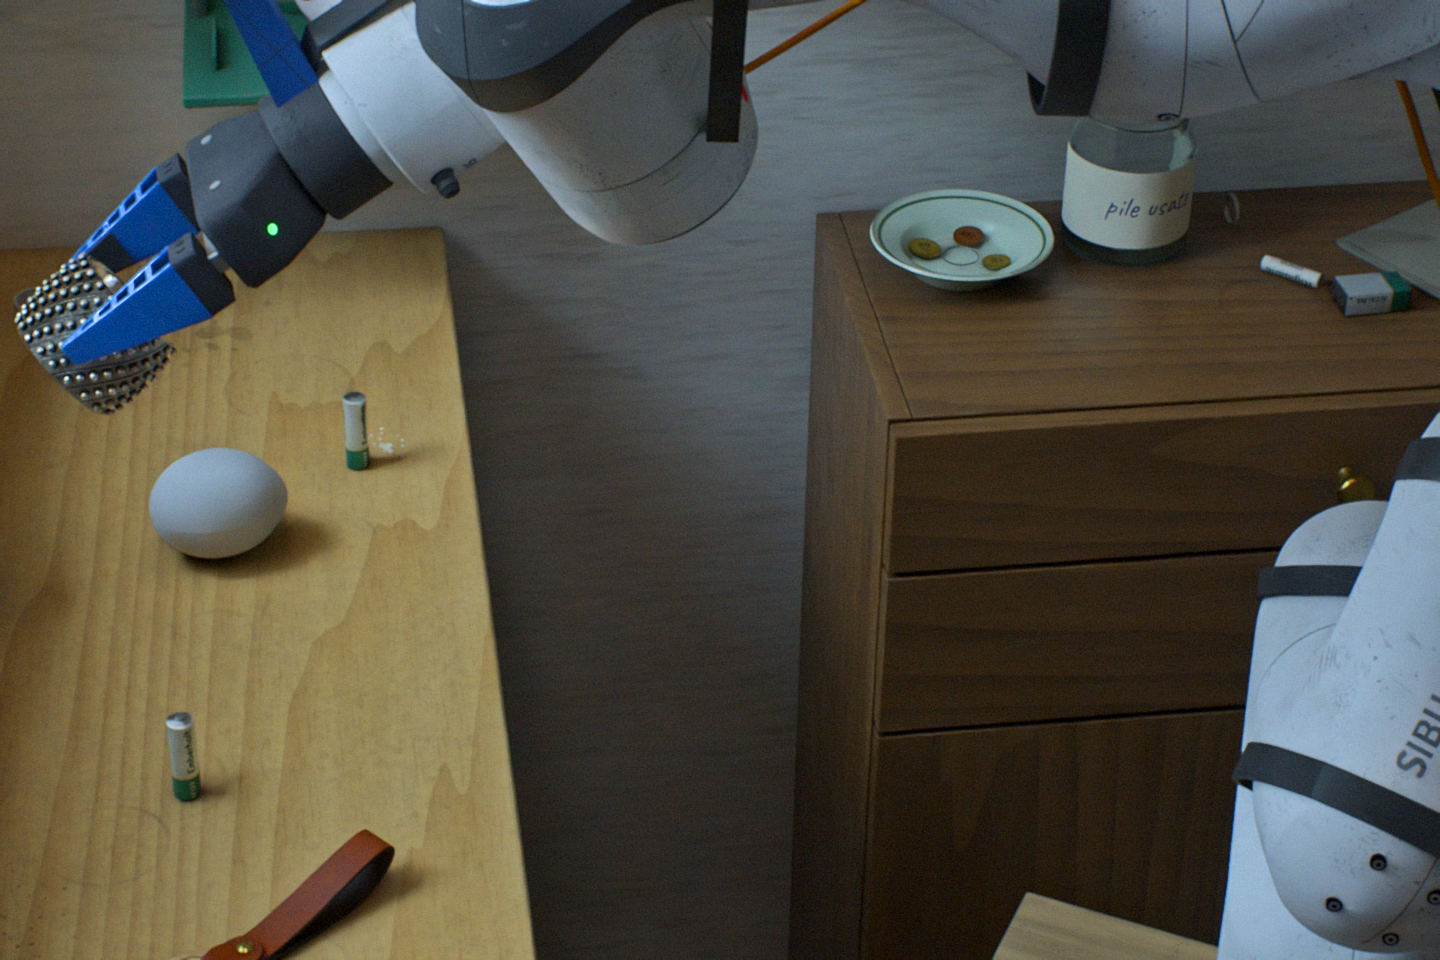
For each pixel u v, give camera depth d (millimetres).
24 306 1338
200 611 1687
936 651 1951
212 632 1670
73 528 1753
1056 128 2090
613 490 2208
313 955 1454
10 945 1457
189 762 1535
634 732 2338
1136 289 2003
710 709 2336
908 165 2090
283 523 1760
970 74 2057
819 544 2167
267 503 1705
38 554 1731
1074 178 2015
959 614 1937
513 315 2113
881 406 1882
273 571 1720
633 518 2225
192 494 1690
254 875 1502
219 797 1552
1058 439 1870
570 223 2079
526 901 1489
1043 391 1894
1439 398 1898
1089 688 1987
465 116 1285
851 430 1999
